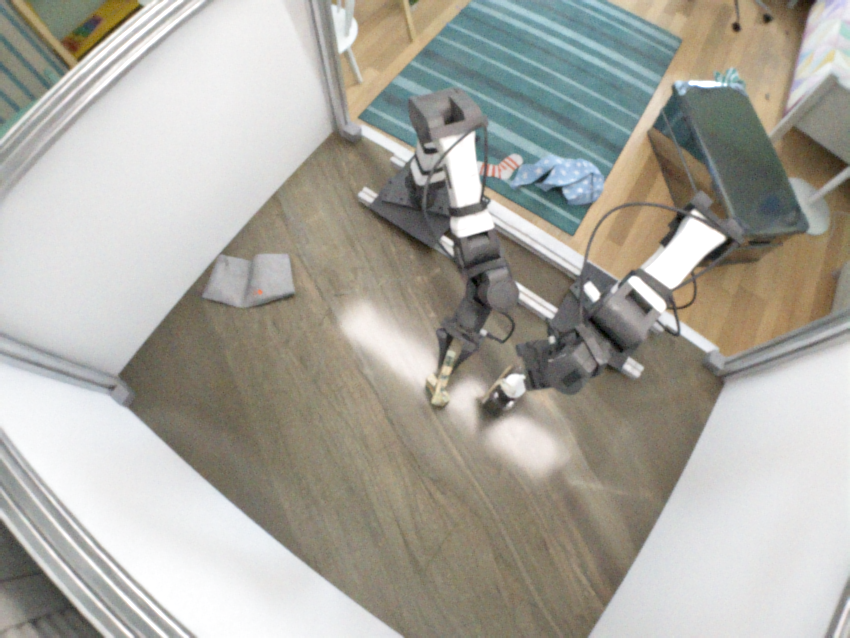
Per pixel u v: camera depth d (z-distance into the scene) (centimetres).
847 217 213.1
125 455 78.5
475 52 241.0
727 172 178.1
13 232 63.0
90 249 79.4
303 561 94.5
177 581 53.9
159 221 91.5
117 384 102.2
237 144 98.3
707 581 67.9
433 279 114.0
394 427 103.3
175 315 111.2
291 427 103.2
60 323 82.0
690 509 87.2
